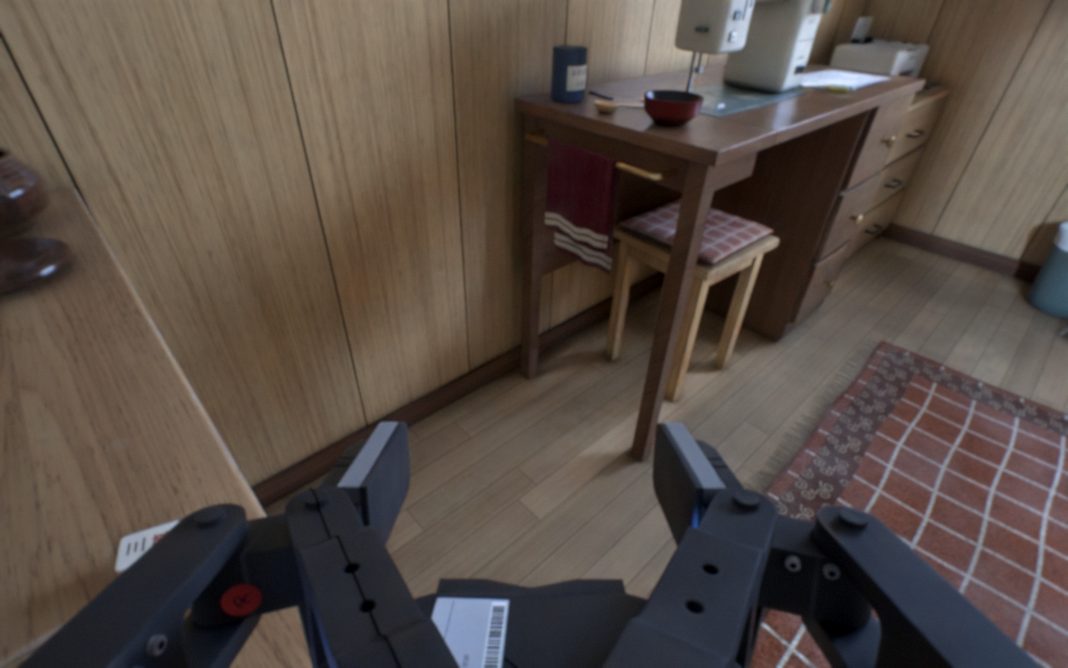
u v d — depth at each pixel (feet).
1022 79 6.316
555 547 3.629
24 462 1.053
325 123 2.946
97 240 1.866
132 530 0.935
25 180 1.826
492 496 3.962
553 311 5.305
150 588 0.270
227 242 2.869
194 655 0.305
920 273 7.090
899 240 7.886
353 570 0.266
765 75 3.943
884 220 7.462
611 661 0.199
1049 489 4.120
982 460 4.350
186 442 1.106
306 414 3.755
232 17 2.443
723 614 0.232
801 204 4.921
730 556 0.270
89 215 2.045
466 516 3.814
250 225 2.913
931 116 6.641
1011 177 6.724
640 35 4.383
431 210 3.712
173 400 1.209
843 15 6.844
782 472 4.195
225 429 3.366
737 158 2.907
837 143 4.505
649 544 3.665
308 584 0.259
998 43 6.349
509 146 3.943
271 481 3.755
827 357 5.494
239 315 3.097
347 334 3.690
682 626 0.226
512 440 4.431
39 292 1.574
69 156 2.269
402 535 3.675
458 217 3.909
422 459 4.239
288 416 3.656
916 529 3.793
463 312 4.404
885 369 5.316
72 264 1.719
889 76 4.853
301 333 3.435
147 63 2.309
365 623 0.227
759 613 0.336
